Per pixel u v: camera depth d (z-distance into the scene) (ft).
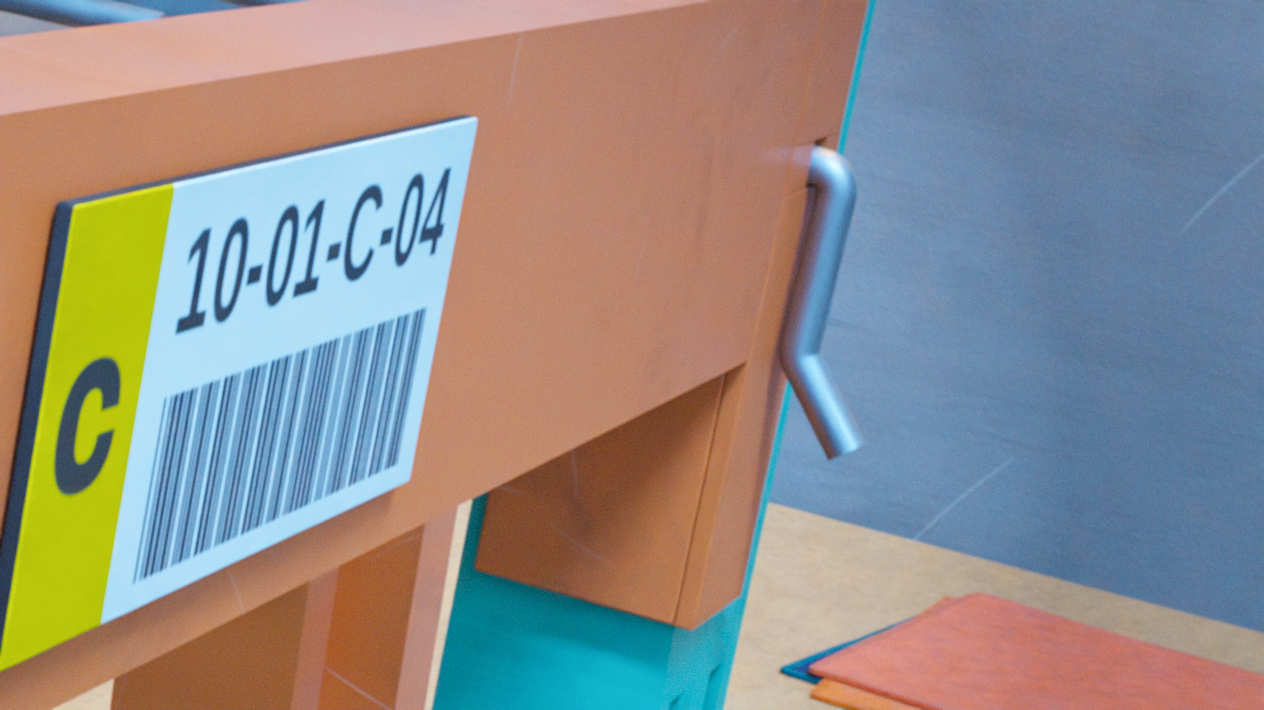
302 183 1.251
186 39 1.263
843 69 1.985
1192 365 7.495
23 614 1.124
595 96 1.573
